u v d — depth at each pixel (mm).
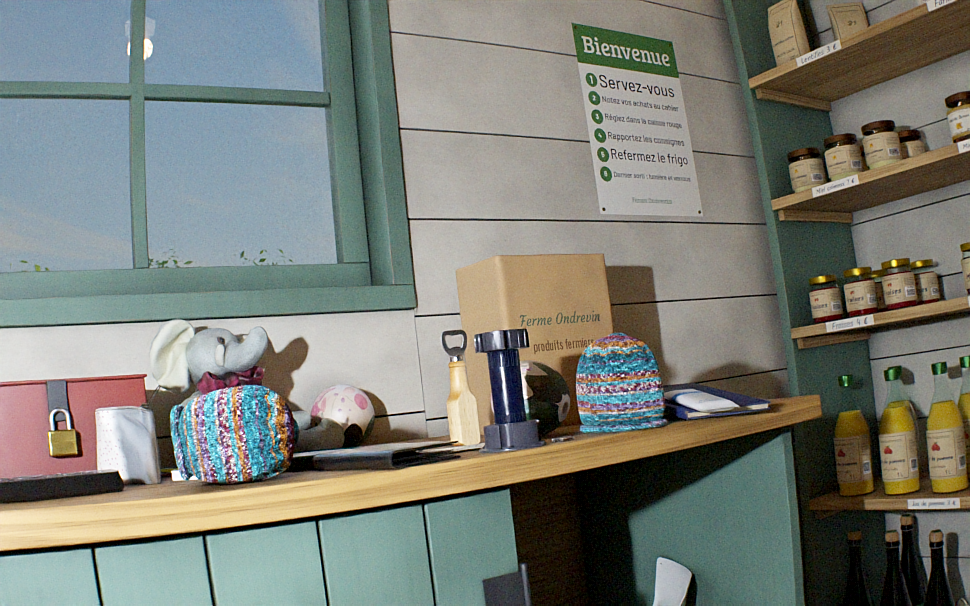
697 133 1968
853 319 1784
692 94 1984
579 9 1843
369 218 1564
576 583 1575
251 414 786
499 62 1703
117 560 705
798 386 1925
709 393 1161
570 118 1772
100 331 1231
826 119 2169
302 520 804
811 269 2019
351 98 1593
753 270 1990
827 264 2058
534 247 1670
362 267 1549
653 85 1917
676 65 1971
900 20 1634
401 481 836
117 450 894
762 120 2016
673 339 1818
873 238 2086
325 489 795
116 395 971
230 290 1416
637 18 1934
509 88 1704
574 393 1334
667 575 1390
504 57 1712
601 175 1787
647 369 1022
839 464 1843
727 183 1993
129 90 1379
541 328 1322
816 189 1859
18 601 650
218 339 1183
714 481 1312
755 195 2040
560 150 1744
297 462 960
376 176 1535
